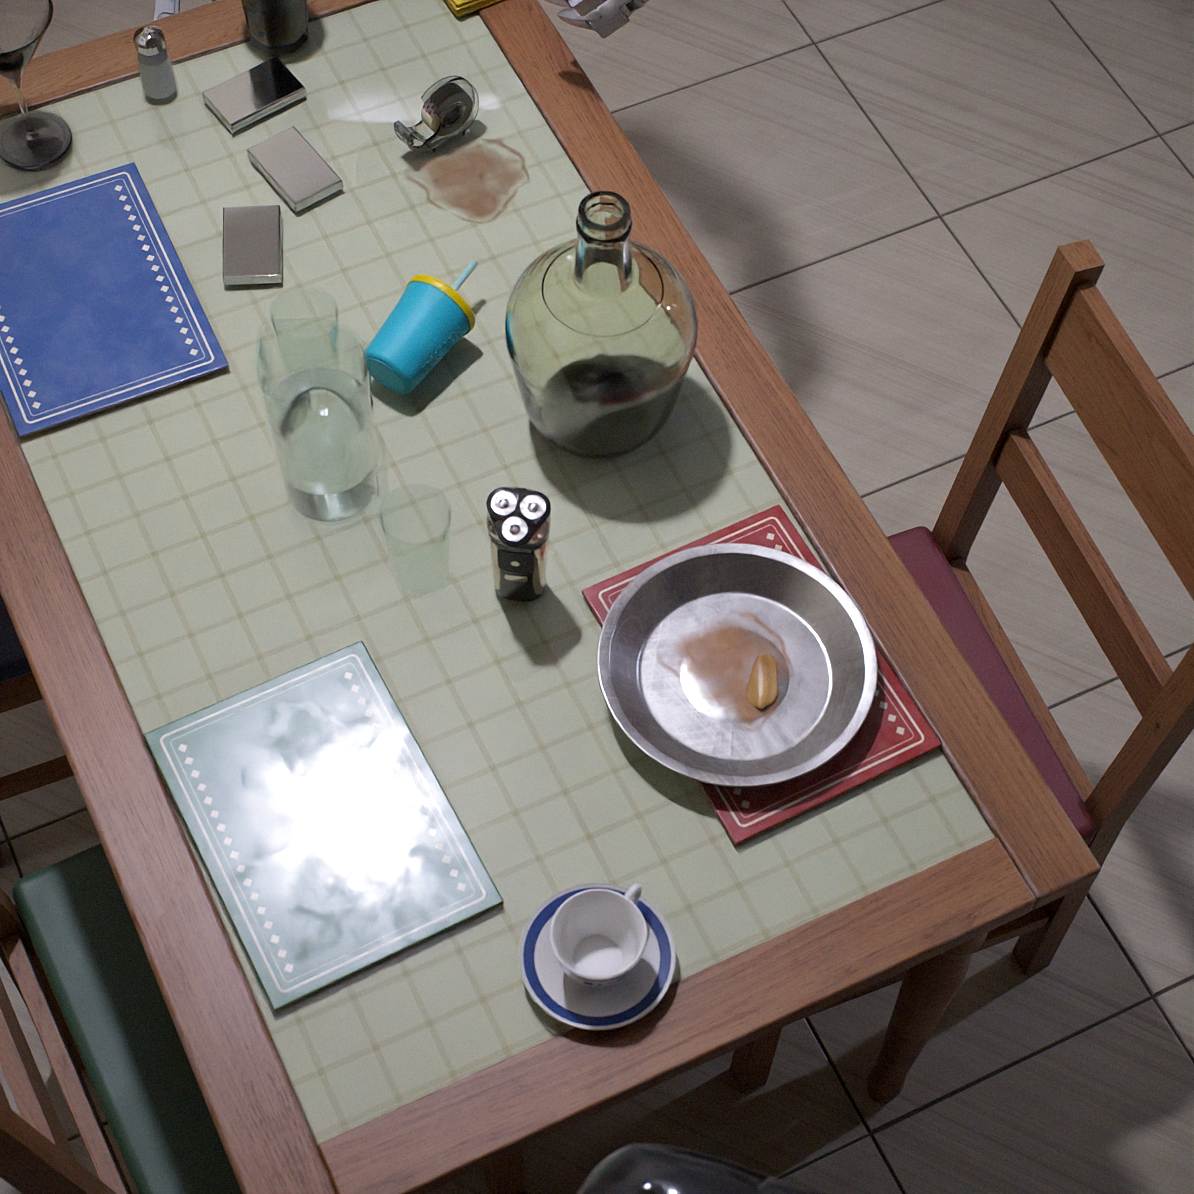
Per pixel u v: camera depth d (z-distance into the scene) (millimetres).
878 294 3176
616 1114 2537
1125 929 2674
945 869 1892
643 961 1833
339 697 1957
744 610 2015
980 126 3351
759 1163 2512
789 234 3229
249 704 1951
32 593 2010
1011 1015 2613
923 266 3205
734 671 1978
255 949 1832
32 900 2155
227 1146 1751
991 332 3145
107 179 2262
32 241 2217
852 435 3044
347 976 1823
